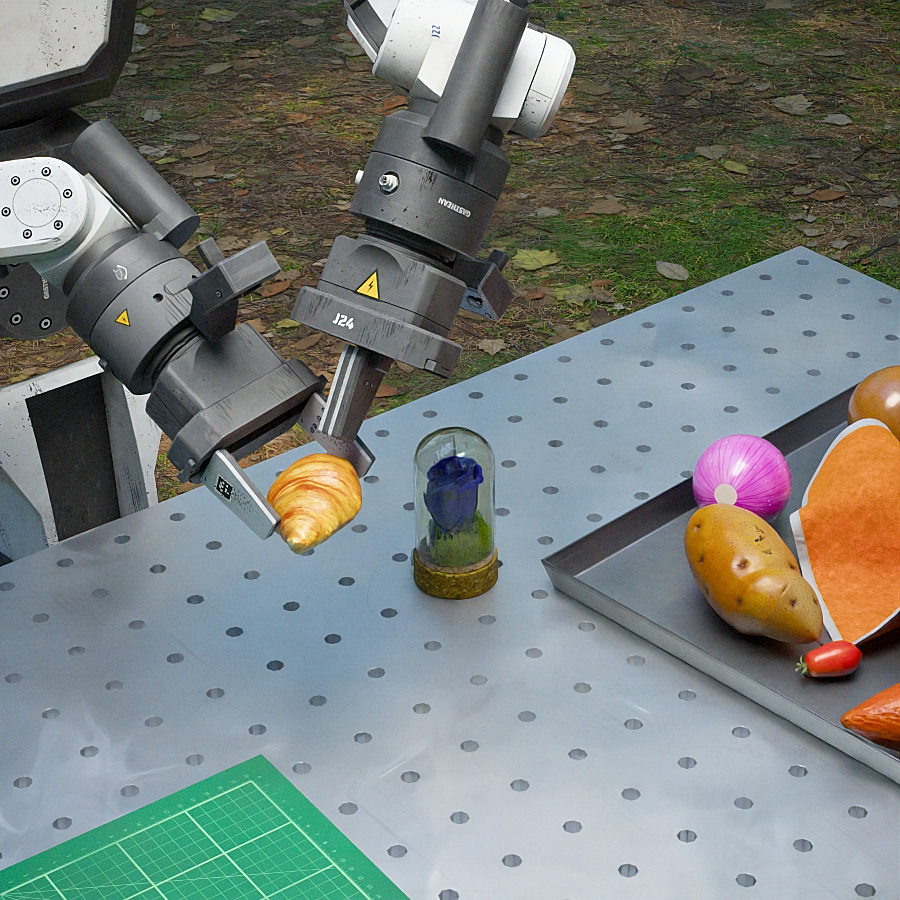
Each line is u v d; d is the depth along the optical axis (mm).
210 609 1581
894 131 4319
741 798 1392
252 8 5010
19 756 1438
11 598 1597
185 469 1370
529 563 1626
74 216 1387
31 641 1550
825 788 1397
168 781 1414
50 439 1729
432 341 1352
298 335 3613
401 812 1384
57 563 1638
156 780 1415
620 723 1458
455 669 1513
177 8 5014
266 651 1535
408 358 1350
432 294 1358
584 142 4297
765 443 1635
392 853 1360
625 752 1432
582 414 1816
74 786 1411
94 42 1553
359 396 1388
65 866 1341
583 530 1663
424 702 1482
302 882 1325
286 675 1511
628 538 1641
